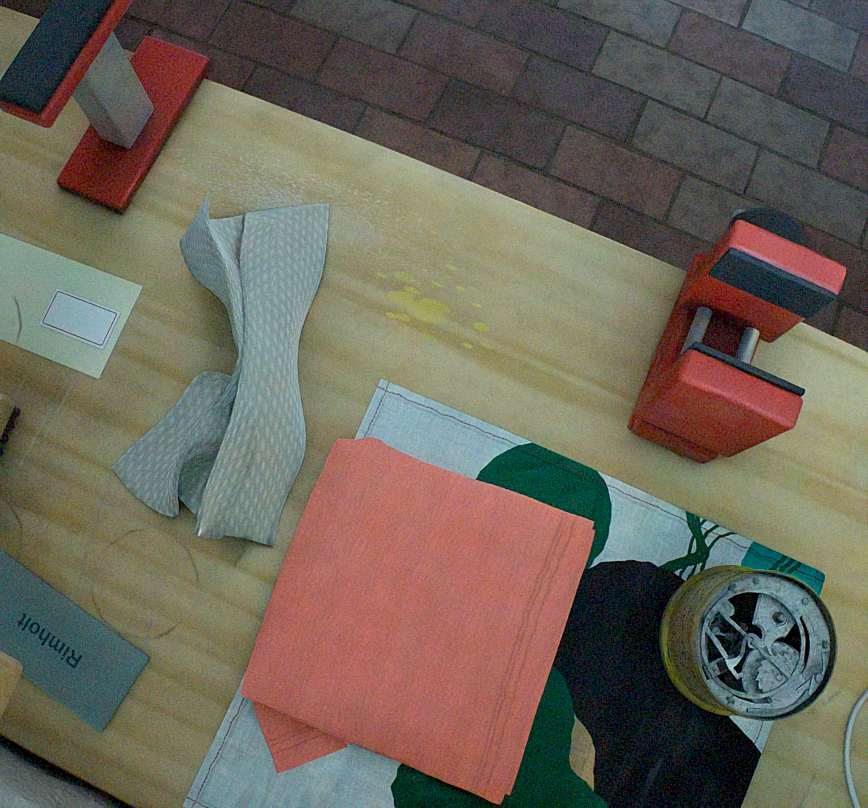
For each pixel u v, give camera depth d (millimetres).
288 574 537
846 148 1590
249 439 524
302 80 1615
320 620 531
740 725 528
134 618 542
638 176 1572
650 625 542
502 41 1636
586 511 557
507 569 542
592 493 560
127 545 552
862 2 1667
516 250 597
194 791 518
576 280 593
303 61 1621
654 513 557
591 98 1606
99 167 597
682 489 562
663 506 558
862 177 1577
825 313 1517
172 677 534
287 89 1607
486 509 544
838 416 573
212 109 621
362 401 574
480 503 545
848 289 1527
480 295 590
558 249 598
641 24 1645
